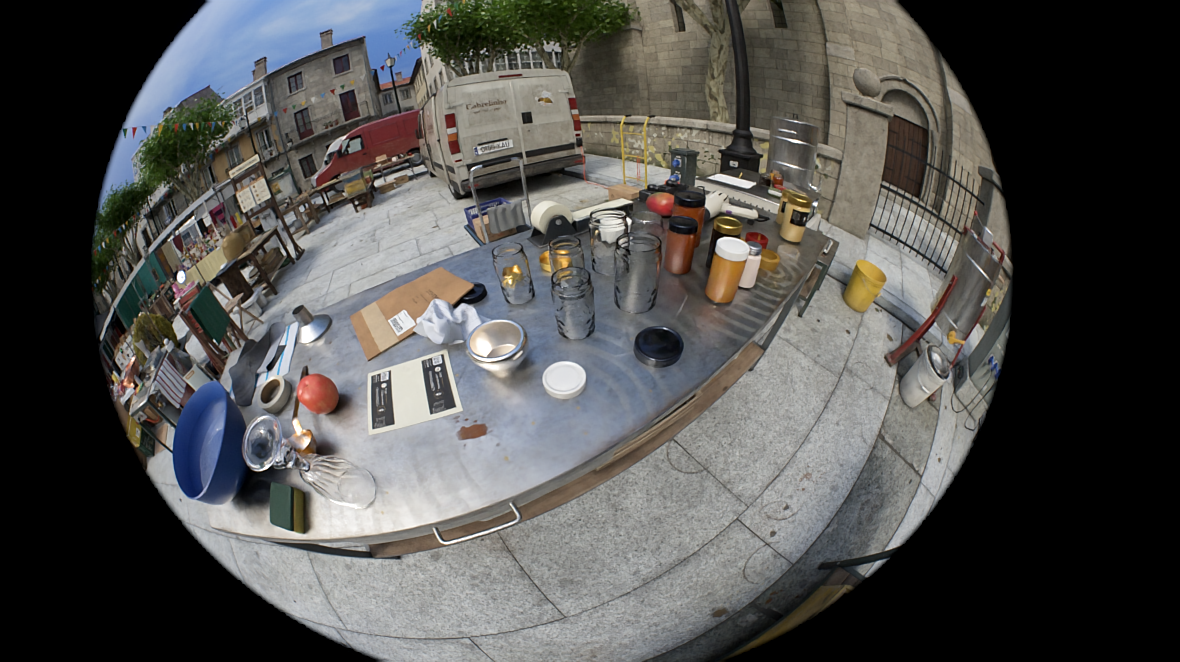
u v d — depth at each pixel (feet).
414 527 0.697
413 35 20.870
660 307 1.732
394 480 0.896
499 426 1.169
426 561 1.748
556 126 11.509
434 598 1.181
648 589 1.302
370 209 16.282
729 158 5.988
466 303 1.994
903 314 3.181
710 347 1.394
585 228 2.790
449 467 0.981
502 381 1.399
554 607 1.210
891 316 3.525
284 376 1.426
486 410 1.250
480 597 1.321
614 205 2.865
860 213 5.812
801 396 3.101
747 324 1.475
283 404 1.190
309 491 0.722
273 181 15.832
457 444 1.088
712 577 1.199
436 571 1.624
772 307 1.546
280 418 1.100
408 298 2.101
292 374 1.450
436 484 0.901
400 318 1.900
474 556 1.922
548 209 2.458
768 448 2.609
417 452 1.042
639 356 1.391
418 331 1.696
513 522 0.929
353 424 1.153
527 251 2.560
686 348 1.422
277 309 7.184
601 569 1.705
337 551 1.008
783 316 2.999
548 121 11.191
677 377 1.276
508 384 1.379
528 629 0.839
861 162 4.957
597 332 1.627
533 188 13.802
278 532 0.384
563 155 12.490
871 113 3.553
